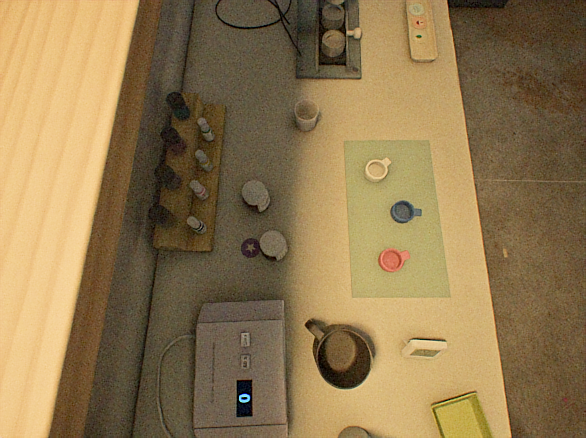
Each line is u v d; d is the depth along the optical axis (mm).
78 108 117
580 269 1479
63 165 110
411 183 641
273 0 782
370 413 528
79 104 117
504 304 1437
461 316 570
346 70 702
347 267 596
